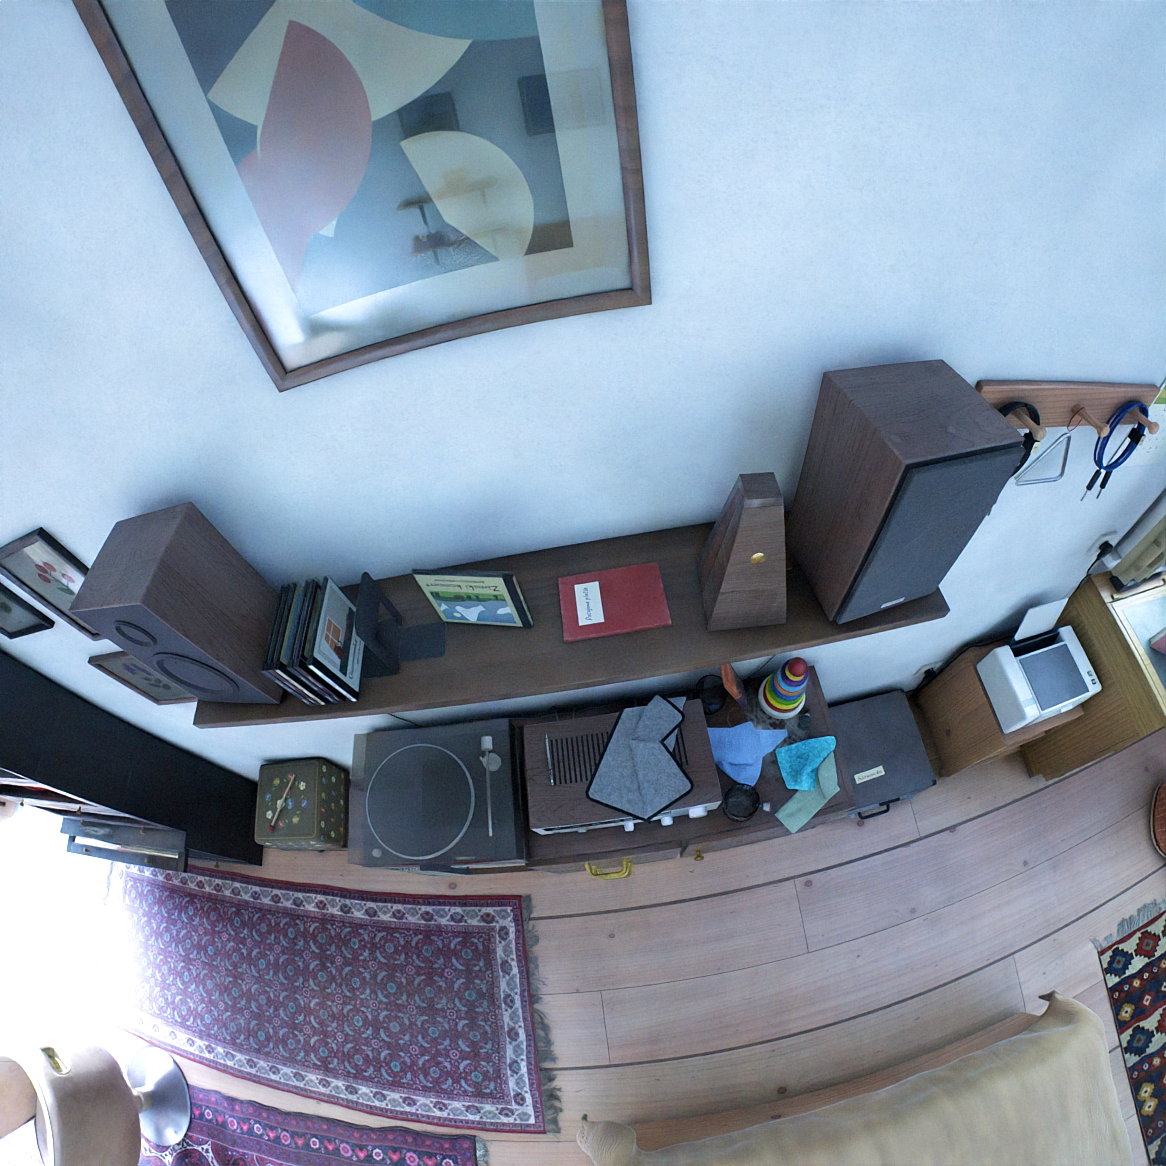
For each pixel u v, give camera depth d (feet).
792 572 2.328
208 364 1.443
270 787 4.875
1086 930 3.632
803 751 3.799
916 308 1.581
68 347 1.181
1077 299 1.452
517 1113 3.674
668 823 3.553
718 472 2.279
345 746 4.848
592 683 2.173
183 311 1.252
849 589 1.935
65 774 3.064
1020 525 2.908
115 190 0.852
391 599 2.535
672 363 1.778
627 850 3.661
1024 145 0.976
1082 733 3.983
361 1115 3.640
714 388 1.887
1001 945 3.885
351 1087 3.835
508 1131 3.548
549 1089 3.838
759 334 1.690
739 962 4.471
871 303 1.574
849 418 1.571
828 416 1.703
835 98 0.968
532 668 2.219
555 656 2.239
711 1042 3.995
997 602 3.932
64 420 1.406
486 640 2.328
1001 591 3.751
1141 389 1.784
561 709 4.451
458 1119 3.633
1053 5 0.591
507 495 2.255
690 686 4.366
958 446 1.361
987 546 3.086
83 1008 4.056
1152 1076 2.342
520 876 5.321
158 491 1.850
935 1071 2.750
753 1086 3.626
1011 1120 1.931
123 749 3.865
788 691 3.733
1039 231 1.231
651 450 2.132
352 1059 4.048
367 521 2.263
